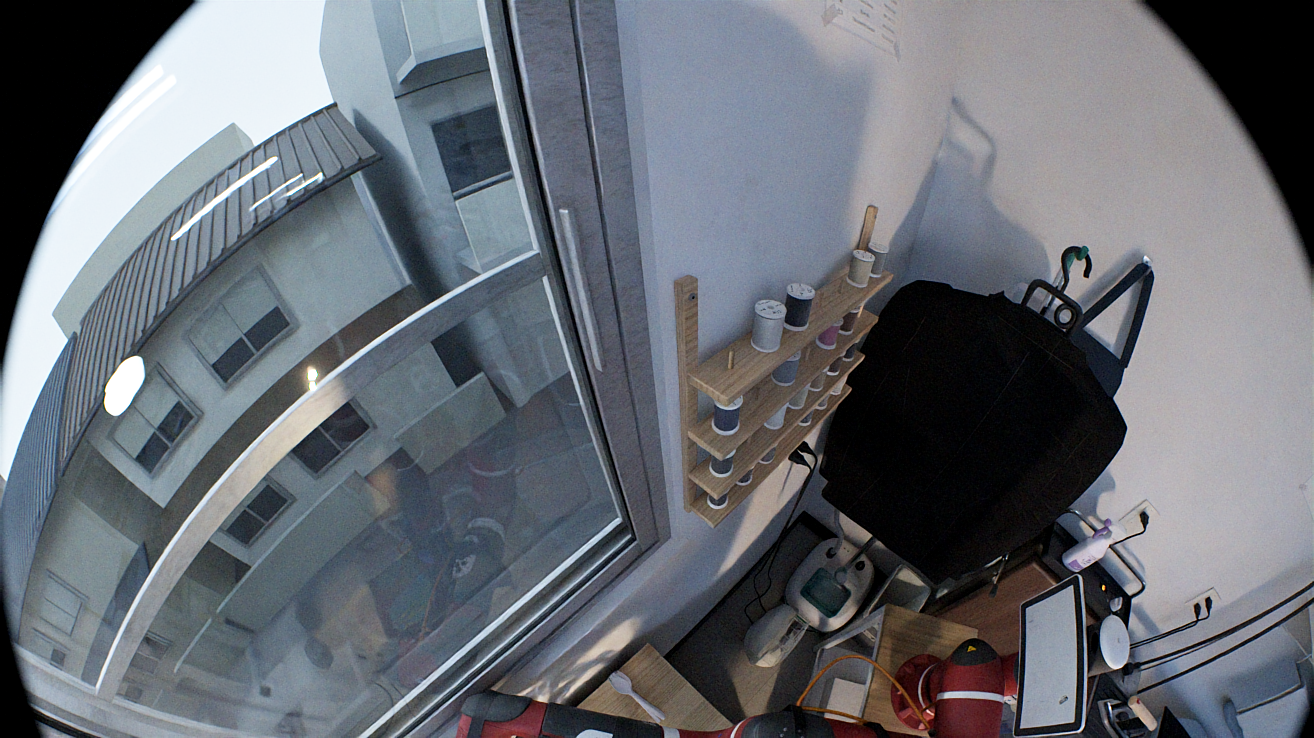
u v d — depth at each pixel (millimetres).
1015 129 340
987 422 575
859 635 1477
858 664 1369
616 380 355
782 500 1232
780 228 344
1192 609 386
